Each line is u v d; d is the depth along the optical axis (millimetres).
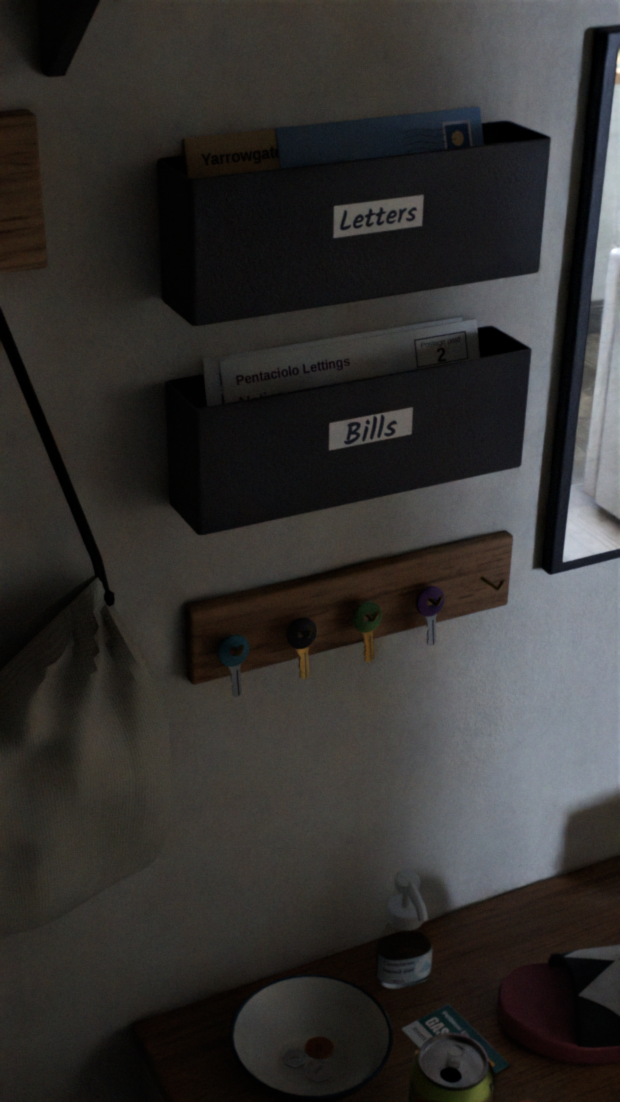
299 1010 1360
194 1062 1329
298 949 1429
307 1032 1349
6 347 987
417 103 1094
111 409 1091
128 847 1218
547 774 1479
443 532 1283
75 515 1078
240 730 1278
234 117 1036
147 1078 1364
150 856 1235
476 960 1442
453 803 1437
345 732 1334
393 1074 1320
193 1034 1357
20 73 959
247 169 1047
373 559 1262
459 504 1277
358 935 1458
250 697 1267
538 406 1269
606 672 1453
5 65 953
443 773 1413
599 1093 1306
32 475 1085
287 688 1281
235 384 1115
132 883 1299
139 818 1197
